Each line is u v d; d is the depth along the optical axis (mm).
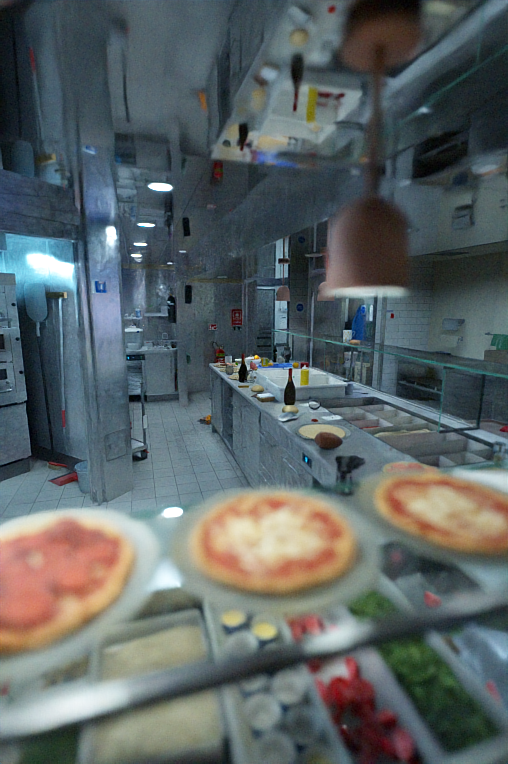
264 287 9239
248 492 697
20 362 3700
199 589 461
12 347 3624
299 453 2275
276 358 4905
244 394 3321
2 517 3094
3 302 3482
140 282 6854
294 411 2706
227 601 443
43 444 4160
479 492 691
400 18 527
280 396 3048
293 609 432
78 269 2960
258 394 3086
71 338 3617
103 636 394
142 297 6908
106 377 3188
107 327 3147
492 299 4920
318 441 2043
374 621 426
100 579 474
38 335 3792
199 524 577
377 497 667
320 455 1982
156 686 353
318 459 1976
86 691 348
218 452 4450
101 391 3159
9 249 3904
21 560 498
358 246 584
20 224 2519
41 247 3630
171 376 6615
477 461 2022
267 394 3117
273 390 3176
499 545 532
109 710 338
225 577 470
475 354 5210
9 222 2461
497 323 4869
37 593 442
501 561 515
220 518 609
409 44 574
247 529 576
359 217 580
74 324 3561
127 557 508
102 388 3165
